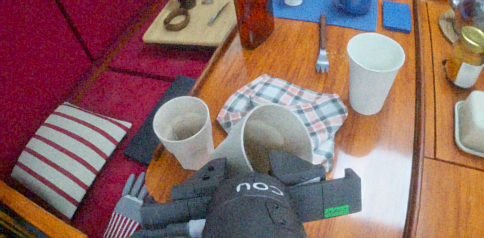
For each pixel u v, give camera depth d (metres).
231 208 0.158
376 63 0.512
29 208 0.606
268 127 0.340
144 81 1.091
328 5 0.723
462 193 0.410
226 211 0.158
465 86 0.515
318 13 0.706
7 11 0.784
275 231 0.133
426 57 0.589
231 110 0.564
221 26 1.099
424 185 0.430
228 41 0.677
